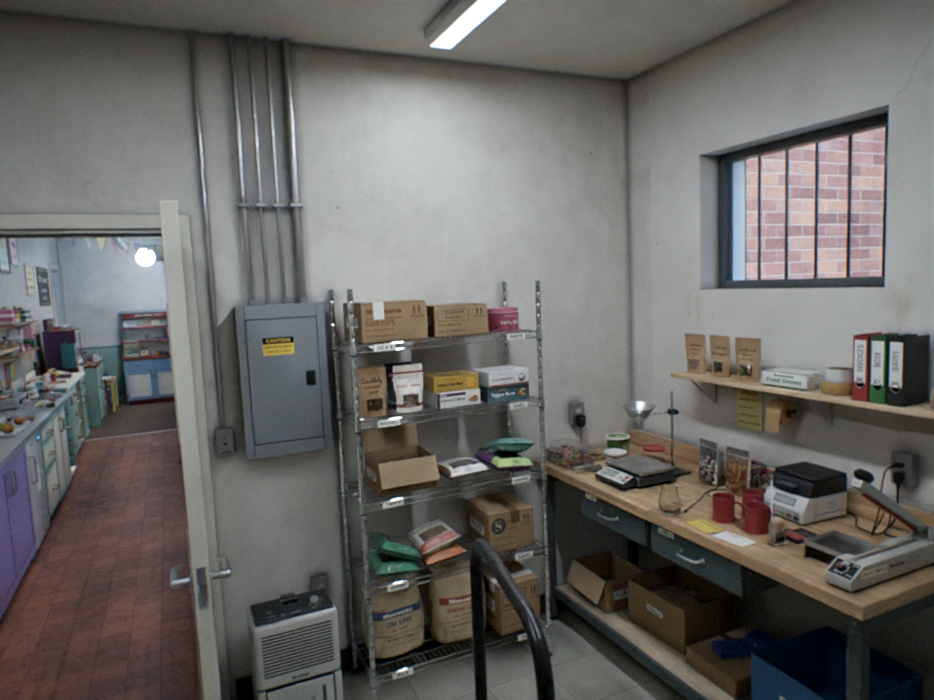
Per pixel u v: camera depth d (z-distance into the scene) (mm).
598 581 3189
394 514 3155
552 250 3418
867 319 2423
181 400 1782
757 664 2331
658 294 3443
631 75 3447
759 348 2753
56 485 5378
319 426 2864
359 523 3084
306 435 2843
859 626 1867
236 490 2835
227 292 2758
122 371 11261
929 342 2232
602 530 3698
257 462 2864
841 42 2427
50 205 2469
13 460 4138
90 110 2500
